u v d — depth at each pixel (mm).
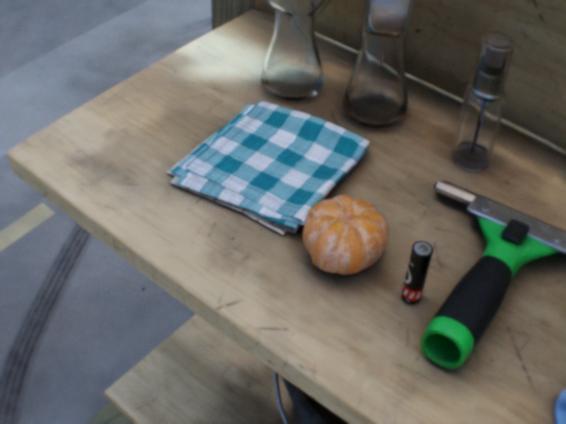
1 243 1361
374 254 485
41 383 1136
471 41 621
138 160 591
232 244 525
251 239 529
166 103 649
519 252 492
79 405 1110
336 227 482
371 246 481
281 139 598
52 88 1742
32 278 1300
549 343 462
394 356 456
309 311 482
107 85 1750
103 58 1841
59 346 1192
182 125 626
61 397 1119
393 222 544
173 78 679
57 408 1103
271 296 491
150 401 898
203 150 587
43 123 1638
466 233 537
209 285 497
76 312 1246
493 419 421
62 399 1116
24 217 1414
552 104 597
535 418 420
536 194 570
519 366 449
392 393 436
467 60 635
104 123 627
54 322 1228
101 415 1049
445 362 444
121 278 1306
